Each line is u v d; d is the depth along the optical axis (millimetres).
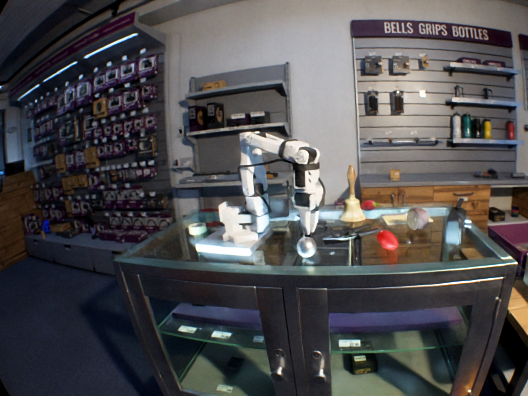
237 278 595
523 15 2104
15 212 2541
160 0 2102
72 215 2855
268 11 2389
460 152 2471
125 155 2769
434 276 552
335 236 733
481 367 594
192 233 805
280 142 618
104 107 2462
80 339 1468
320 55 2446
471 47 2245
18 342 1136
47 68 2075
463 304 563
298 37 2426
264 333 624
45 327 1456
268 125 2390
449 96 2375
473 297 557
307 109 2563
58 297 1936
